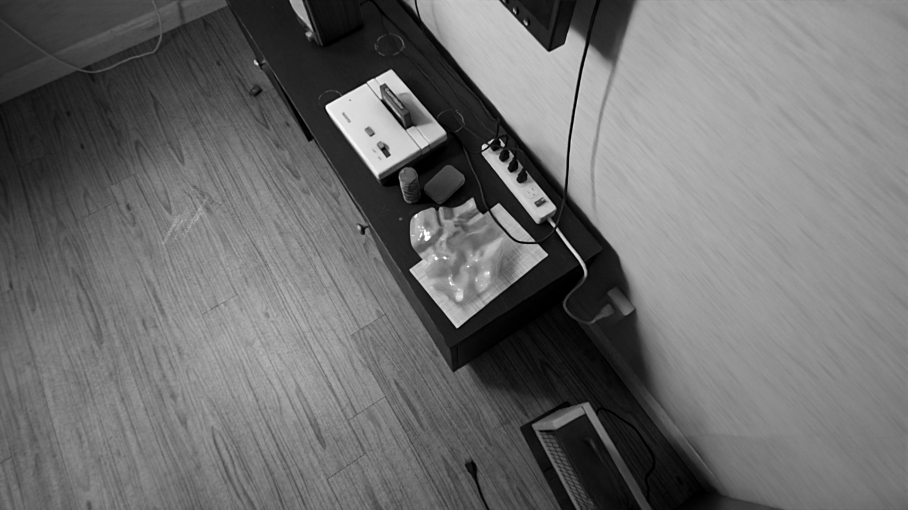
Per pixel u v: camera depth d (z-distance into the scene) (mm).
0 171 1764
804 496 936
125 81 1920
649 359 1225
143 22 1944
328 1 1185
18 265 1617
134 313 1546
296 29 1316
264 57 1279
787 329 735
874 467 728
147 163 1768
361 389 1444
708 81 622
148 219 1678
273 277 1587
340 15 1240
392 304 1546
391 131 1110
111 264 1614
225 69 1937
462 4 1097
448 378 1453
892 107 455
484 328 1013
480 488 1336
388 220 1086
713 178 704
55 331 1527
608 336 1386
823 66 490
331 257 1612
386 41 1294
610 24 722
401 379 1454
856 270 579
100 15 1846
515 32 964
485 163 1140
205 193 1715
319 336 1509
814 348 706
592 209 1072
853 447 744
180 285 1581
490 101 1243
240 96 1882
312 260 1609
